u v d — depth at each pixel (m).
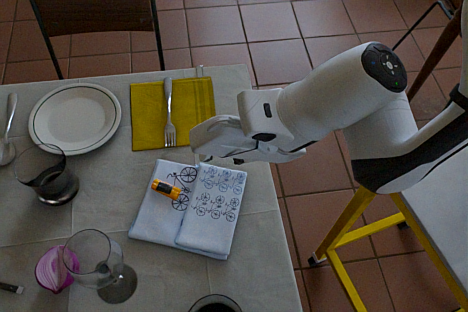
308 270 1.505
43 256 0.692
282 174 1.711
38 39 2.059
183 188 0.822
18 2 2.194
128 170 0.845
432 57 1.612
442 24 2.236
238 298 0.722
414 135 0.482
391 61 0.475
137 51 2.044
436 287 1.490
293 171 1.720
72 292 0.716
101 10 1.179
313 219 1.610
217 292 0.725
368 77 0.453
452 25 1.472
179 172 0.839
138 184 0.830
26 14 2.149
